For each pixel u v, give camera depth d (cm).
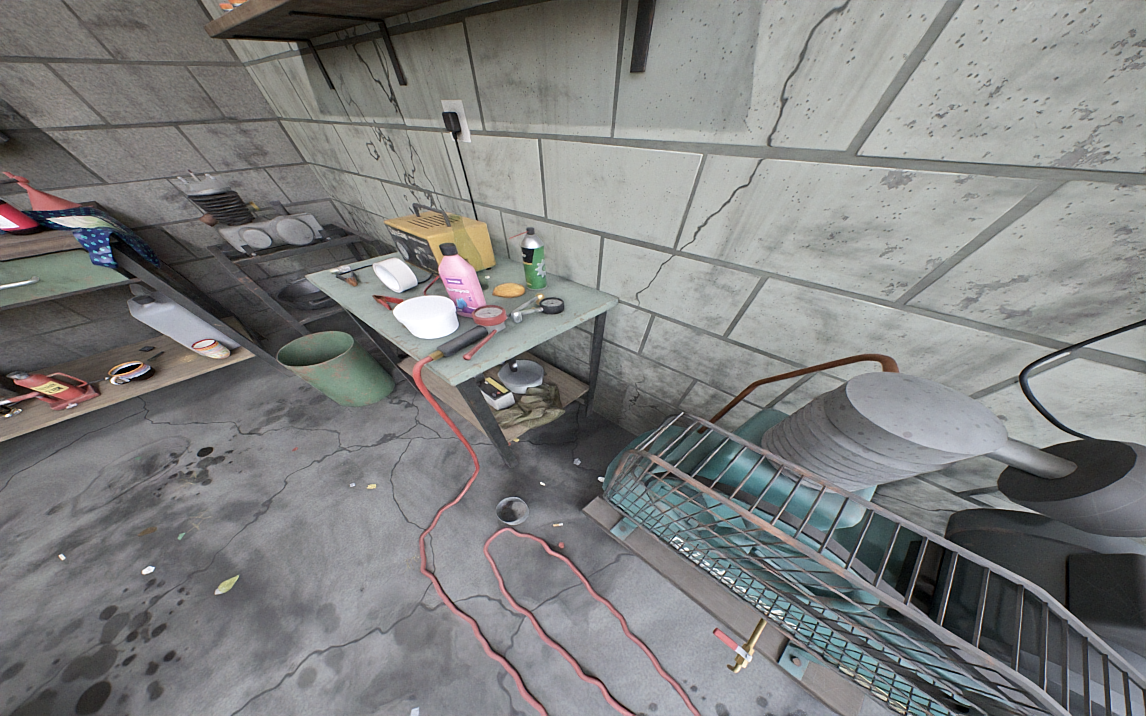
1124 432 36.7
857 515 34.4
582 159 56.4
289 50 91.4
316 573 90.5
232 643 79.1
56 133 102.7
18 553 95.8
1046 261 31.7
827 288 46.0
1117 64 23.4
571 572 89.7
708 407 83.0
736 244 49.7
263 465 117.5
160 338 147.2
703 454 59.8
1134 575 28.2
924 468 26.8
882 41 29.0
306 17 57.4
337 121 102.5
